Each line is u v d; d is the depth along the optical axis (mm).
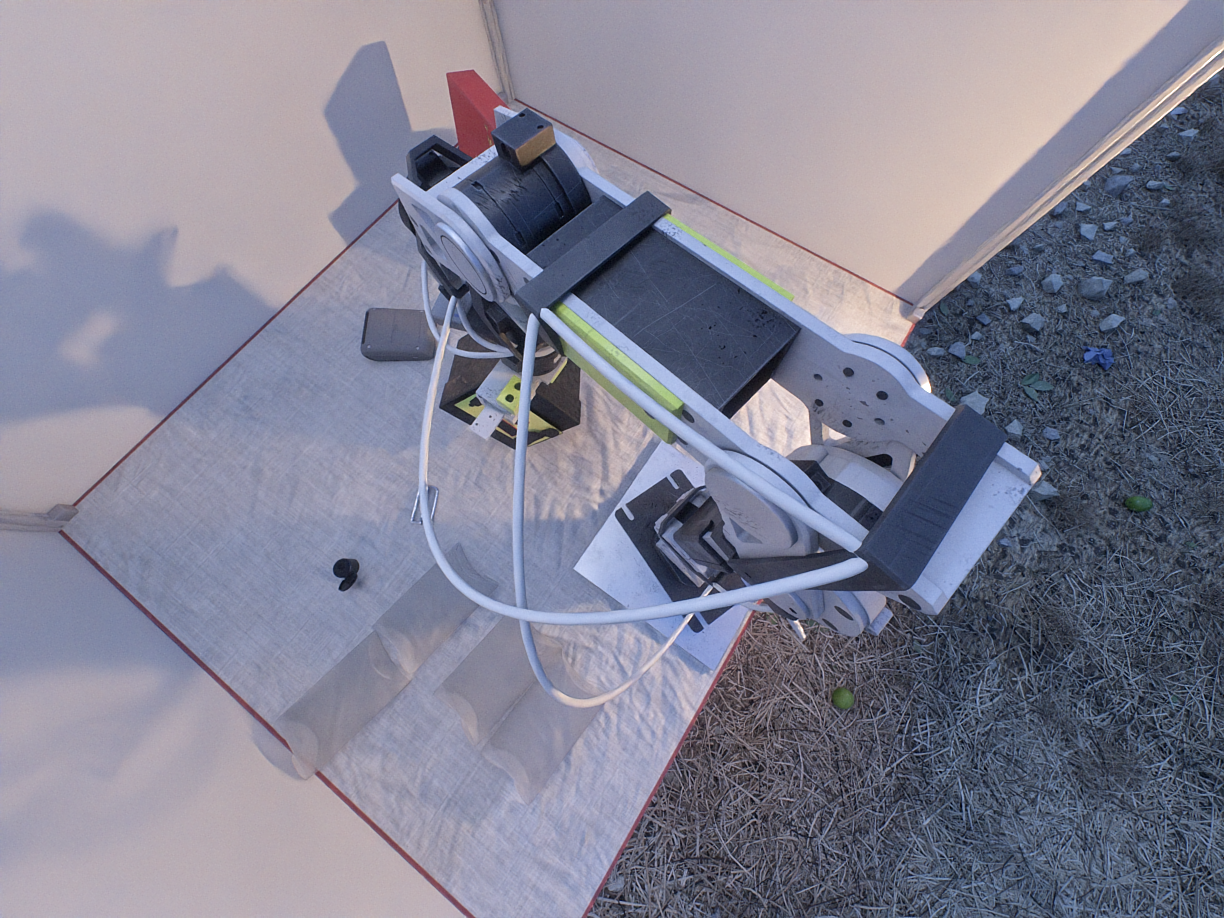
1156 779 1172
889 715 1205
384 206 746
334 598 564
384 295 701
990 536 122
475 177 176
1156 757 1185
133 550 582
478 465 617
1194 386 1515
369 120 647
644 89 662
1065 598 1314
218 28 465
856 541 114
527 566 576
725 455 123
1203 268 1614
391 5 588
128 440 614
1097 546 1359
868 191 593
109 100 430
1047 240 1704
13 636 430
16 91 384
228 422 636
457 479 611
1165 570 1338
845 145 563
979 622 1296
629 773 507
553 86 756
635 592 557
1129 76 383
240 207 572
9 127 391
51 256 456
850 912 1091
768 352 147
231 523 593
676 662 541
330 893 404
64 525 591
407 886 457
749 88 574
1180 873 1112
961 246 581
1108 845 1131
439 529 590
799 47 506
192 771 423
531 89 790
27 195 421
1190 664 1254
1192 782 1175
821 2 462
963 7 407
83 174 443
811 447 208
